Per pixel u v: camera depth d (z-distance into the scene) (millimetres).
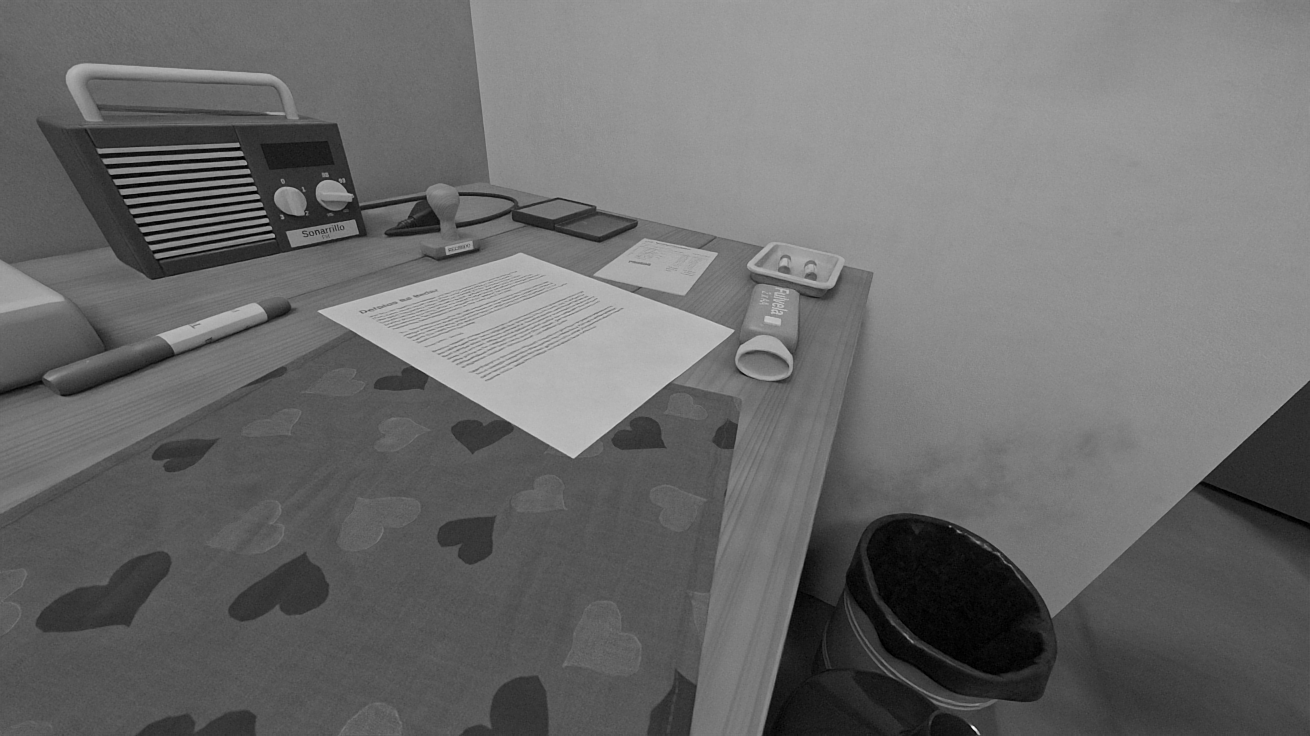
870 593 648
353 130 616
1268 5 408
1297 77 420
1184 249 506
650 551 216
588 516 229
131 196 367
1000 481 720
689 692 168
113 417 253
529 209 642
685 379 345
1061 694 910
